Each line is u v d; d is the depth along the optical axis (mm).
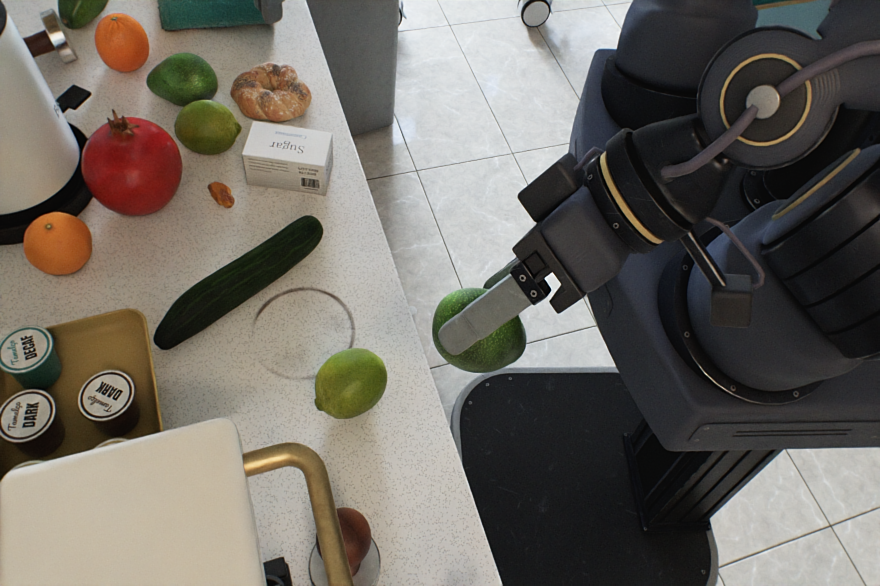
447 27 2485
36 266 693
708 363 618
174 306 672
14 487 317
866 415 632
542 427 1403
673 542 1302
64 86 863
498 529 1284
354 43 1882
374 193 2031
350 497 622
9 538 305
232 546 312
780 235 489
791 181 711
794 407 620
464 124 2224
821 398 626
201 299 673
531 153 2183
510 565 1251
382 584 585
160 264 736
